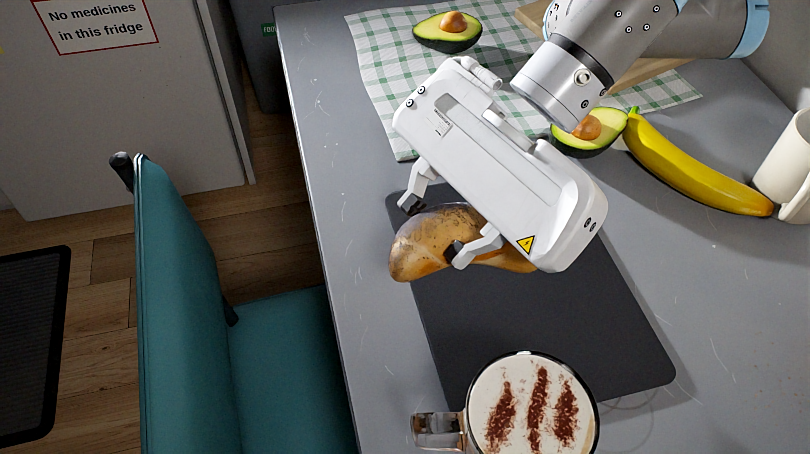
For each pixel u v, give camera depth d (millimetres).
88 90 1227
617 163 665
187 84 1274
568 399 391
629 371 506
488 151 466
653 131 645
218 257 1463
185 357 469
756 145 685
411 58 780
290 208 1563
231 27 1798
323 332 817
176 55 1214
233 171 1504
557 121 452
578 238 421
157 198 555
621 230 606
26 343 1307
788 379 506
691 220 615
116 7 1107
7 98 1197
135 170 561
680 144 685
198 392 469
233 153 1459
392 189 638
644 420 483
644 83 752
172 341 465
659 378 502
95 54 1170
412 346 522
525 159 448
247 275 1432
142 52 1191
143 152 1387
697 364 514
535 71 442
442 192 631
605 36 424
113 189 1453
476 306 544
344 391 765
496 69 768
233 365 803
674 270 575
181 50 1208
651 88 746
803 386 503
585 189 409
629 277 570
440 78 502
